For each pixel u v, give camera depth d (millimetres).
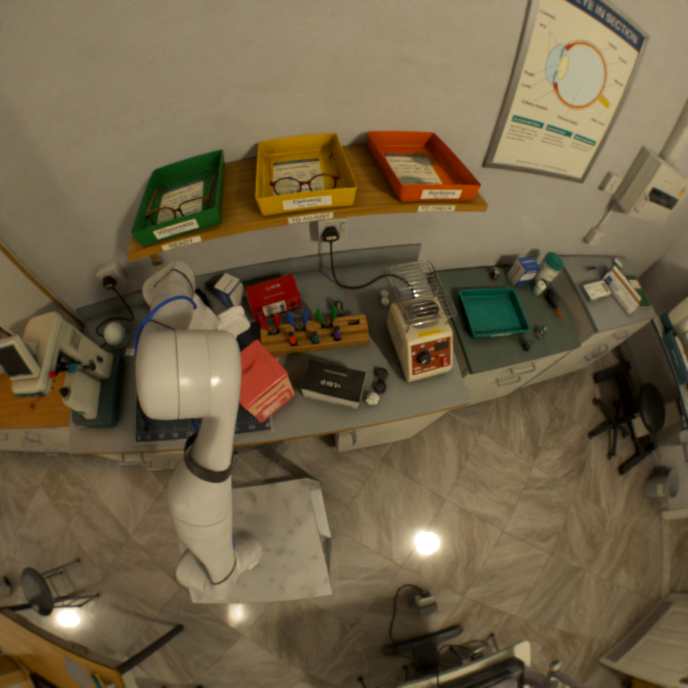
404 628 1177
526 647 553
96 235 722
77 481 1526
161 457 1080
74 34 209
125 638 1046
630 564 1075
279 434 844
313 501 1406
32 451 1504
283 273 1072
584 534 1288
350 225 934
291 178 518
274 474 1606
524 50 370
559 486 1466
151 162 585
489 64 437
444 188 525
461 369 1086
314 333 864
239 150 628
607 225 980
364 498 1539
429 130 635
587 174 713
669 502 1129
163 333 268
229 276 945
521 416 1691
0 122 270
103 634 1024
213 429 310
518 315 1075
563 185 791
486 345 1034
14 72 191
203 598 616
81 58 270
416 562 1362
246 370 750
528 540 1343
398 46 420
